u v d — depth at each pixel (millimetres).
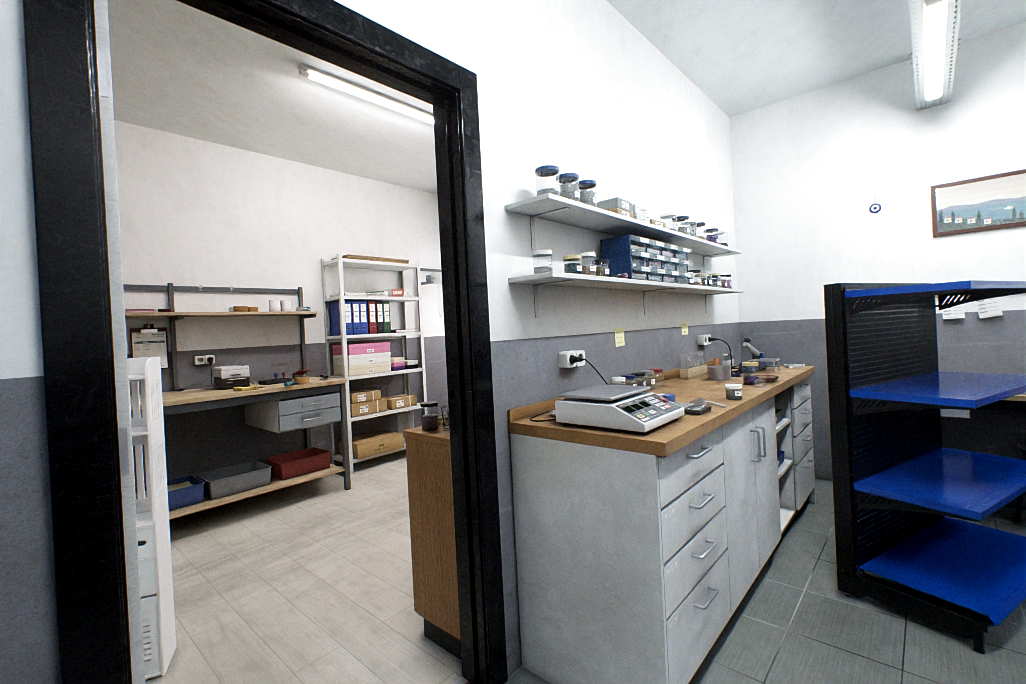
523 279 1678
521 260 1794
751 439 2018
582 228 2121
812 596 2037
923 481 1970
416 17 1456
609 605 1443
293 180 4256
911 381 2139
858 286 2071
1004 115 2781
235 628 2019
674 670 1367
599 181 2246
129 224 3368
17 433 793
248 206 3965
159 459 1830
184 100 3109
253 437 3933
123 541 925
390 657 1788
